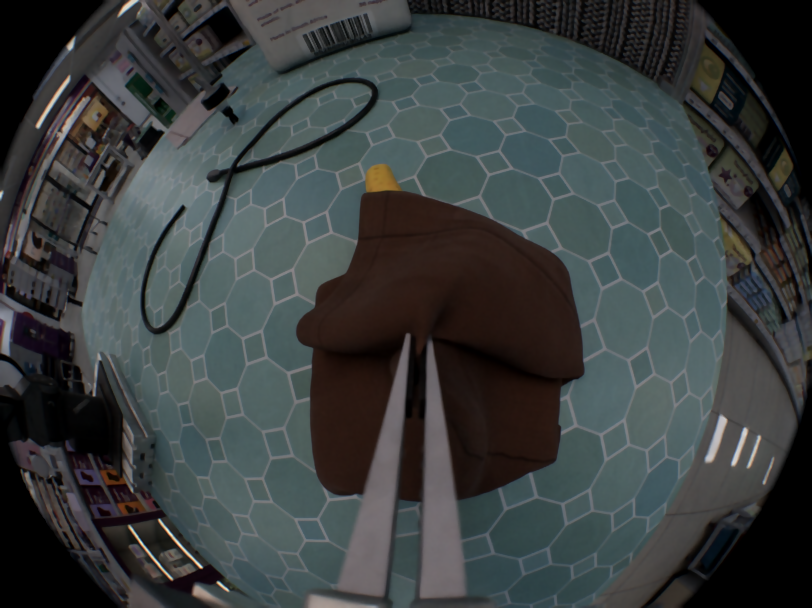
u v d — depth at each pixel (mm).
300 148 258
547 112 224
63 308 921
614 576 84
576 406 155
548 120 220
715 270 142
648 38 139
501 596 113
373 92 265
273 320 215
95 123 2125
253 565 153
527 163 210
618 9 127
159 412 219
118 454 167
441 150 229
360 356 178
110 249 362
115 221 394
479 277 117
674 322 148
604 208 186
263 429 192
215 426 201
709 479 450
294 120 289
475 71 260
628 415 142
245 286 231
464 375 130
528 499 143
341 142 257
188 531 171
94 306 333
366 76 292
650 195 179
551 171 204
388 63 295
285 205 247
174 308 248
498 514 144
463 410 110
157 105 1912
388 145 243
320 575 145
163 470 199
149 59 679
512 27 297
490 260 127
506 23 305
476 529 143
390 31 316
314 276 218
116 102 2392
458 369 126
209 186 292
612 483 129
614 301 167
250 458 187
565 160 205
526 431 149
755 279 394
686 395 128
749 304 503
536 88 237
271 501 173
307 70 336
